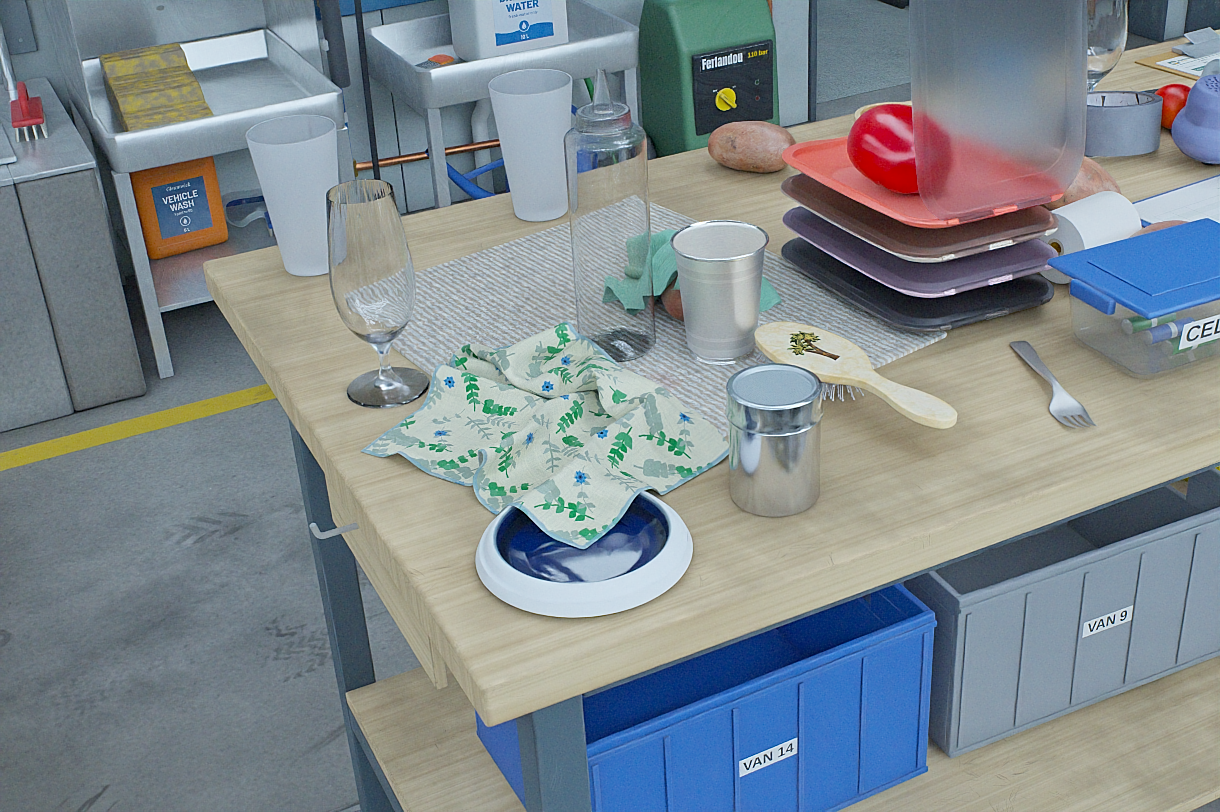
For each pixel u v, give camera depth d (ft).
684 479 3.840
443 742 5.672
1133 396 4.089
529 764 3.645
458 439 4.089
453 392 4.230
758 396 3.593
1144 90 6.270
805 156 4.782
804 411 3.547
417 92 10.786
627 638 3.311
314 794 6.676
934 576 5.195
